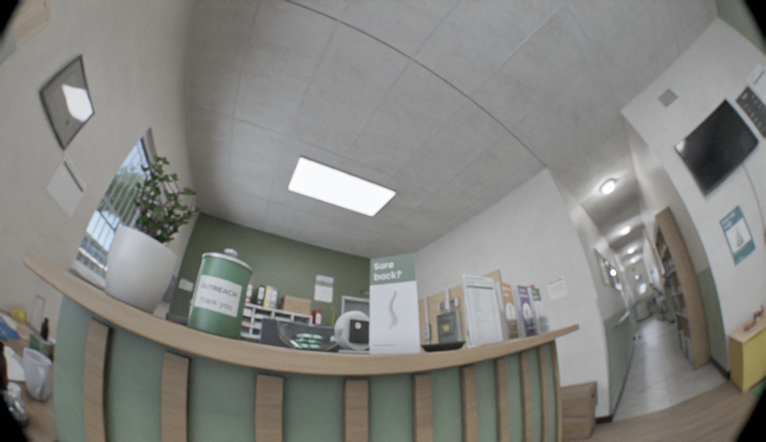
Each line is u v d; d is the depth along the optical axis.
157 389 0.189
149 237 0.260
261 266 3.372
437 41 1.388
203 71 1.404
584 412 0.974
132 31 0.521
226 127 1.938
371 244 4.038
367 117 1.975
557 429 0.544
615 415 0.896
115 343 0.176
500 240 2.818
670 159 1.038
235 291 0.287
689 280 0.937
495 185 2.737
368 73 1.623
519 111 1.835
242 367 0.295
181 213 2.364
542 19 1.094
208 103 1.676
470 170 2.528
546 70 1.446
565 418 1.087
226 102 1.706
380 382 0.402
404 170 2.545
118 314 0.144
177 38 0.975
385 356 0.312
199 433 0.189
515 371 0.602
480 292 0.656
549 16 1.056
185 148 1.974
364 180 2.634
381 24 1.294
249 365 0.216
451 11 1.182
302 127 2.035
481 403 0.481
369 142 2.217
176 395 0.197
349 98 1.809
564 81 1.489
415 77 1.650
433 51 1.457
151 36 0.701
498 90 1.685
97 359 0.132
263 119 1.918
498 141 2.152
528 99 1.715
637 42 0.895
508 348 0.452
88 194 0.638
